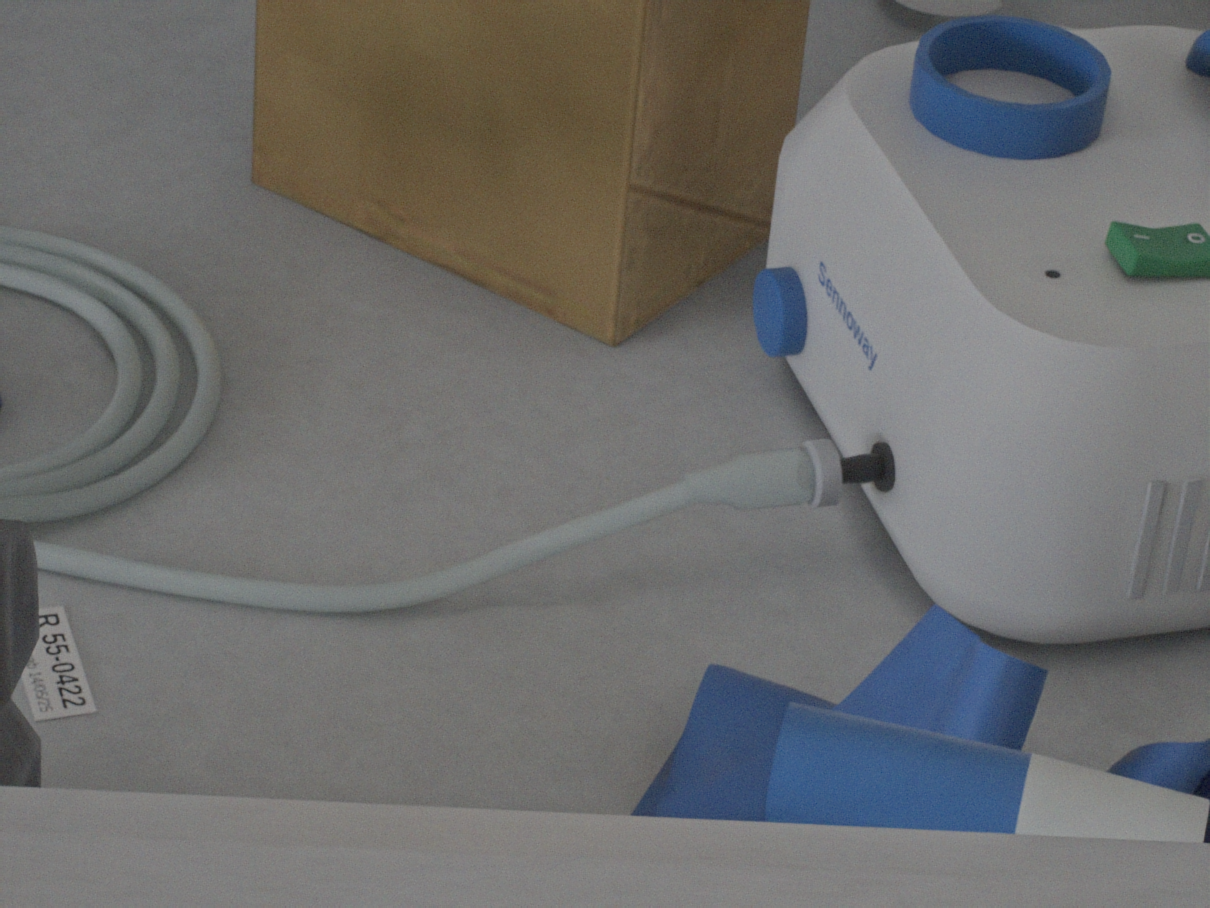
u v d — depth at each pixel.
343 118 0.976
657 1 0.902
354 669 0.831
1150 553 0.834
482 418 0.921
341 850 0.092
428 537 0.876
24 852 0.091
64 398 0.913
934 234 0.851
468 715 0.821
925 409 0.836
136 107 1.038
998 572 0.836
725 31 0.940
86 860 0.091
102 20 1.080
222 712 0.814
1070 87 0.913
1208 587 0.845
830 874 0.092
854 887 0.091
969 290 0.833
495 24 0.928
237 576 0.857
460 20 0.935
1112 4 1.142
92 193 0.997
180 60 1.063
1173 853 0.095
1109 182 0.877
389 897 0.089
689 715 0.802
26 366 0.924
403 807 0.097
